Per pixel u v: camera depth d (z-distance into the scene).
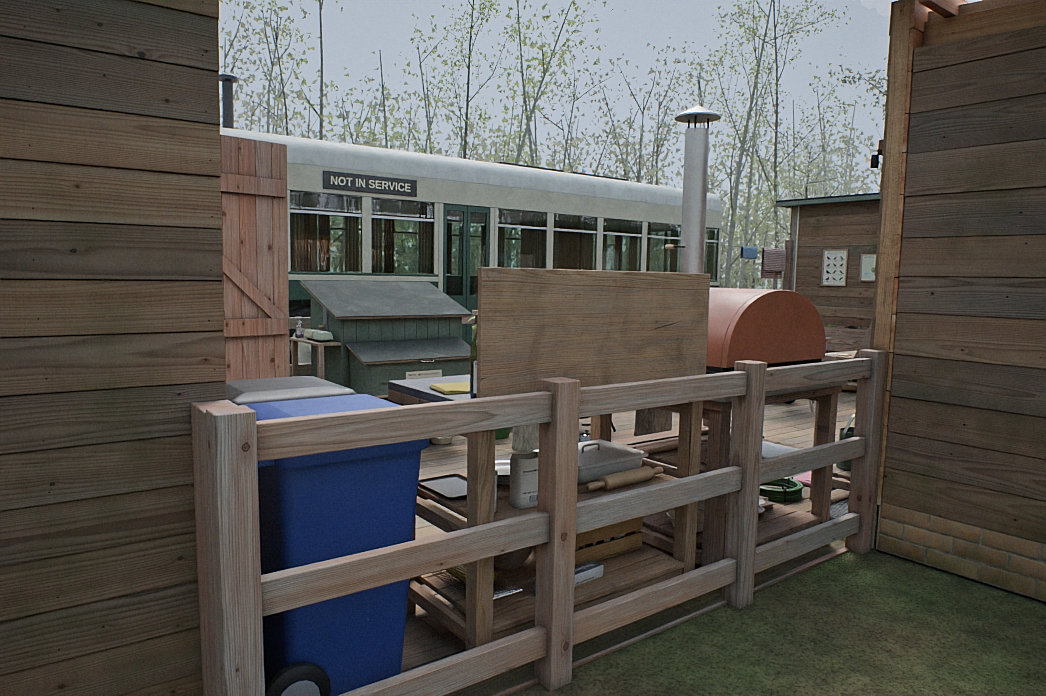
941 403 3.154
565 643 2.242
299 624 1.973
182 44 1.647
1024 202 2.849
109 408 1.632
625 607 2.434
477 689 2.207
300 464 1.893
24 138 1.481
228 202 3.620
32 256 1.512
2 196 1.470
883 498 3.382
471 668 2.057
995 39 2.894
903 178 3.232
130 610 1.701
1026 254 2.852
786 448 3.496
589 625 2.336
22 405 1.528
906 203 3.232
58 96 1.509
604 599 2.591
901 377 3.289
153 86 1.620
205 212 1.718
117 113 1.584
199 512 1.716
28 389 1.530
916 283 3.214
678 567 2.819
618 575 2.704
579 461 2.765
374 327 5.288
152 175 1.642
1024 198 2.849
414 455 2.120
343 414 1.747
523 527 2.123
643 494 2.431
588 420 6.498
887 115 3.272
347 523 2.018
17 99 1.469
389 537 2.108
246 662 1.628
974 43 2.960
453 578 2.651
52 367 1.555
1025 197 2.846
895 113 3.241
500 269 2.147
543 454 2.192
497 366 2.176
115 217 1.601
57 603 1.602
